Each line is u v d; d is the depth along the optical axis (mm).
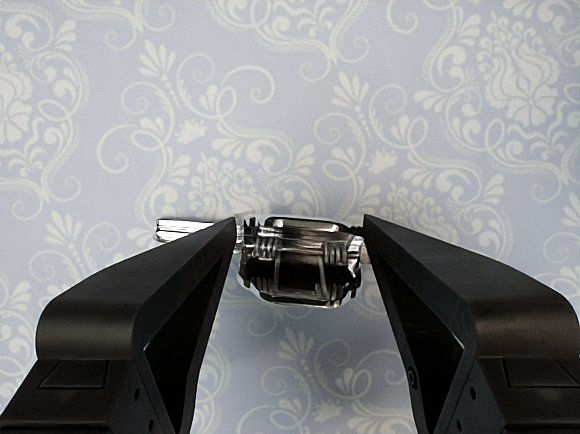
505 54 191
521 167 194
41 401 66
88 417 63
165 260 98
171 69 190
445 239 196
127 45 189
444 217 195
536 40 191
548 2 190
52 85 190
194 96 191
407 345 106
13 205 193
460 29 190
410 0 189
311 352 198
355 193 194
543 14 190
